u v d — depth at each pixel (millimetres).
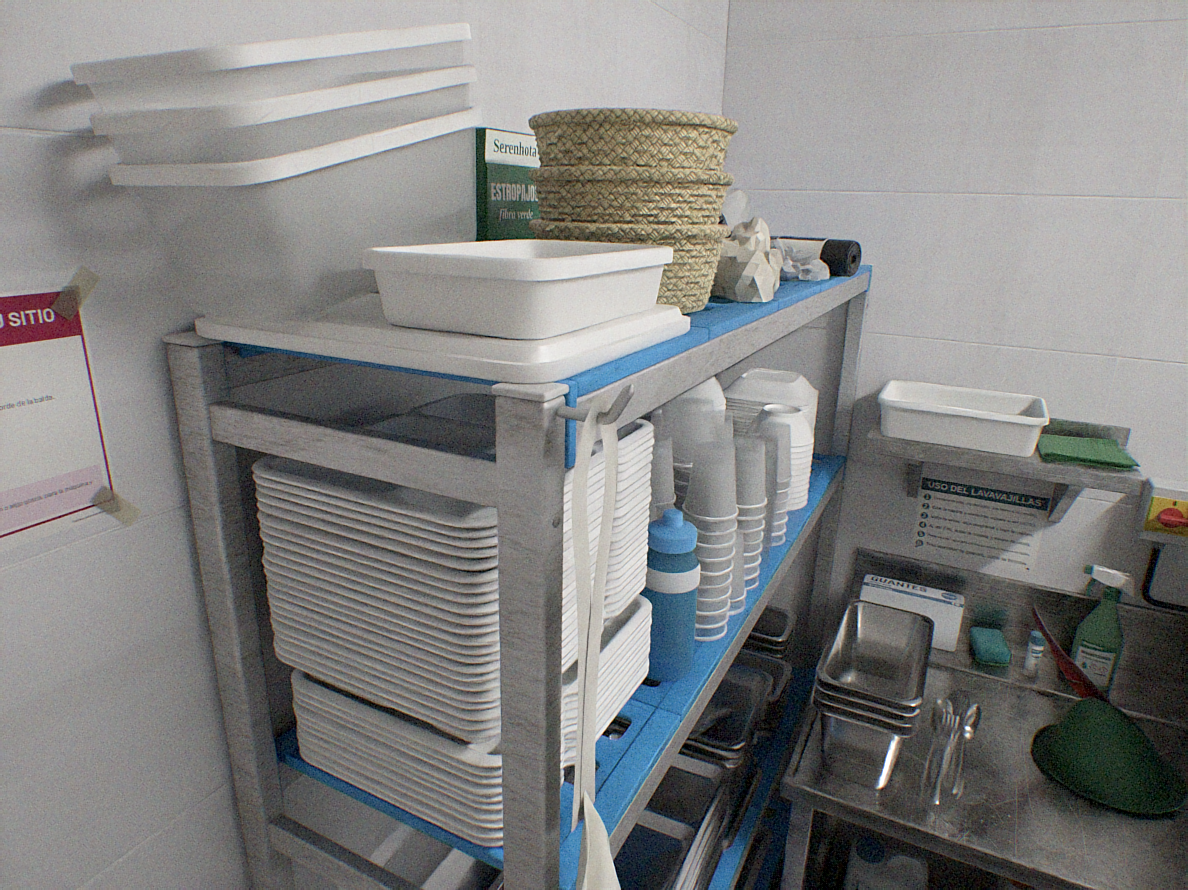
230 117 468
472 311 511
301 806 889
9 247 529
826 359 1818
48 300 557
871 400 1794
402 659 629
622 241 756
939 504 1781
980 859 1190
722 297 980
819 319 1801
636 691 917
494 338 512
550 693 545
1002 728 1486
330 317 587
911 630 1492
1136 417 1551
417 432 818
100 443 609
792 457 1444
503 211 949
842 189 1701
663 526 897
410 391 945
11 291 534
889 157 1640
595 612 521
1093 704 1349
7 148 518
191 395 635
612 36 1253
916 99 1586
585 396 522
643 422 818
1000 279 1602
